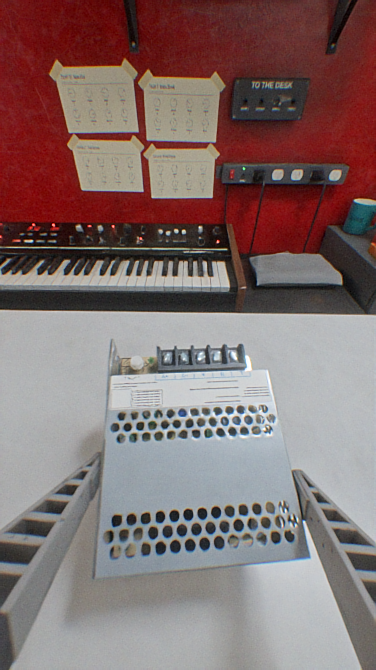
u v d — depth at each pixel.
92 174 0.886
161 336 0.283
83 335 0.283
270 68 0.715
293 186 0.905
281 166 0.833
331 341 0.278
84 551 0.147
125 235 0.808
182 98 0.756
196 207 0.953
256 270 0.775
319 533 0.094
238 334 0.286
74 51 0.697
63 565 0.143
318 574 0.141
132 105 0.767
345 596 0.077
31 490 0.170
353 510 0.163
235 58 0.703
